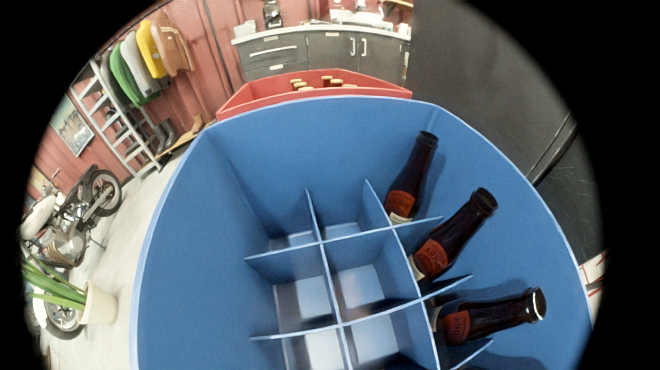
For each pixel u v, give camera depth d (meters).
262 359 0.166
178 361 0.059
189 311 0.085
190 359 0.069
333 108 0.145
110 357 0.447
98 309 0.452
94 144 0.784
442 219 0.208
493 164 0.097
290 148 0.185
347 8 0.431
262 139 0.165
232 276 0.161
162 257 0.073
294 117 0.149
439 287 0.240
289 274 0.270
